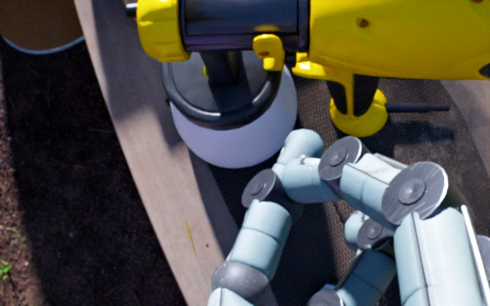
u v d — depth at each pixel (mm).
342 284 142
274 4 199
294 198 141
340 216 389
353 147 123
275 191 141
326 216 382
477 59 181
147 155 385
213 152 333
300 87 399
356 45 193
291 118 352
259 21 201
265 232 134
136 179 381
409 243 86
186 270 370
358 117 367
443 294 76
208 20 200
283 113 327
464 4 161
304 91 400
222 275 127
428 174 95
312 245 377
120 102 393
